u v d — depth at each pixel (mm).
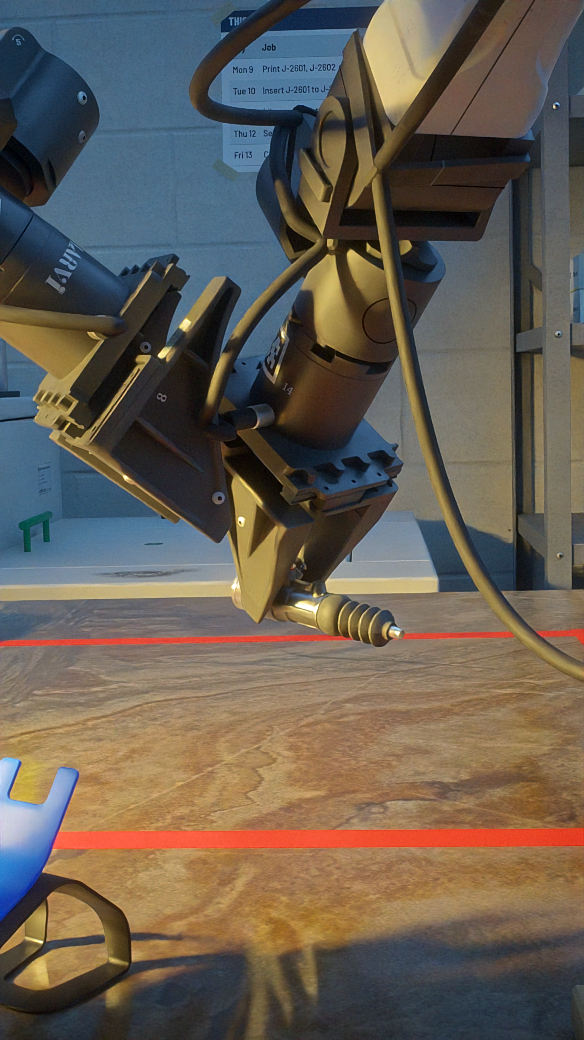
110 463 590
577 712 802
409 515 2152
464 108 517
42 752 747
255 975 458
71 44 2352
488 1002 433
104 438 585
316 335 615
